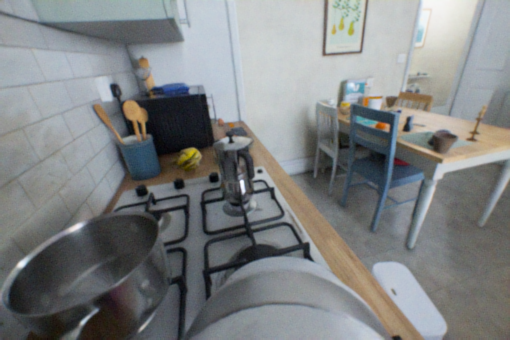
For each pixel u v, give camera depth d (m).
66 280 0.381
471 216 1.832
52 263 0.359
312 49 2.141
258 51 2.021
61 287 0.373
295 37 2.054
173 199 0.703
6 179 0.388
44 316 0.250
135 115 0.732
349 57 2.272
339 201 2.136
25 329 0.372
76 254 0.393
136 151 0.795
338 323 0.052
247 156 0.504
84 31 0.715
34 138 0.467
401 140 1.459
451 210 1.914
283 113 2.337
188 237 0.545
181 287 0.403
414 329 0.341
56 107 0.555
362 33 2.182
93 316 0.270
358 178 2.497
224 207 0.642
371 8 2.126
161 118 0.975
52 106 0.541
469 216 1.834
